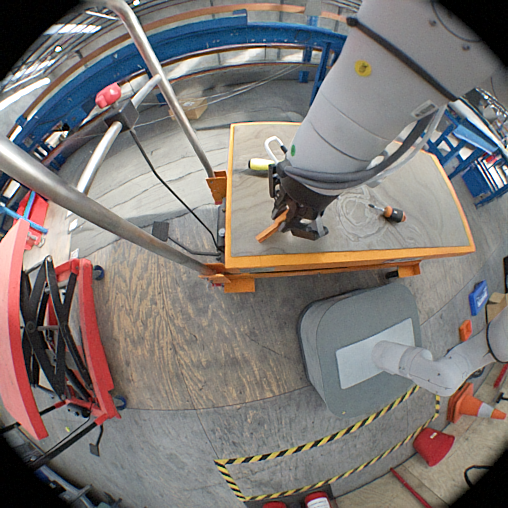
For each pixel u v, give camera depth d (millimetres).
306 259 329
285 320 798
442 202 379
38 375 323
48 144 877
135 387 679
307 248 332
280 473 534
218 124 1167
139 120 1289
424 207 368
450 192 396
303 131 119
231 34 566
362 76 51
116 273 853
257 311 810
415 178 397
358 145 95
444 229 351
